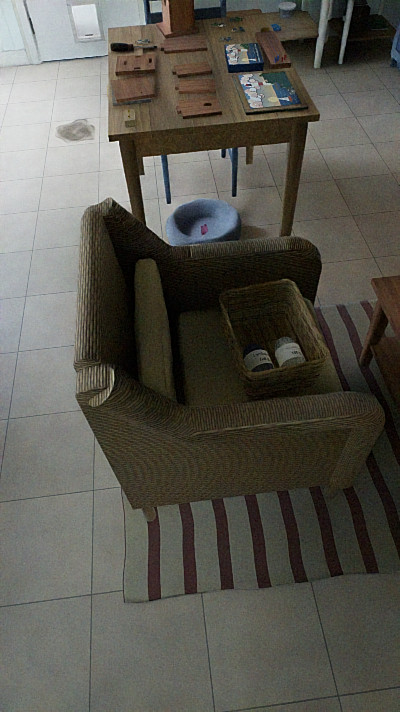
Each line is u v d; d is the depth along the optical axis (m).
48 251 2.450
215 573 1.483
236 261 1.488
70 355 2.034
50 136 3.151
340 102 3.263
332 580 1.462
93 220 1.256
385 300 1.574
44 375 1.977
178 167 2.866
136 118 1.752
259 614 1.415
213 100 1.786
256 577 1.471
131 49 2.116
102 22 3.689
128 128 1.711
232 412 1.121
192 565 1.500
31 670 1.354
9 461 1.748
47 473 1.714
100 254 1.191
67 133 3.164
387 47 3.764
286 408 1.126
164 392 1.139
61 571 1.511
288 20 3.606
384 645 1.355
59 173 2.881
